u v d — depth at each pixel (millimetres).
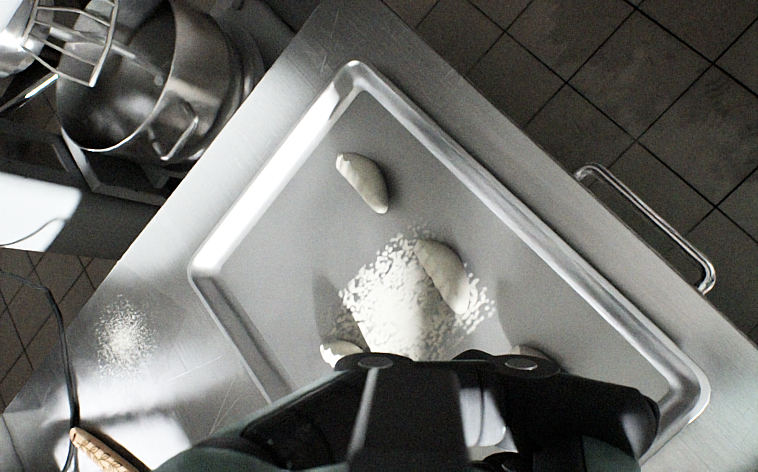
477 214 514
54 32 812
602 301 452
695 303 428
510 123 512
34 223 872
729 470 403
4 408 2220
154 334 680
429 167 542
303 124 597
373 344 542
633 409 160
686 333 428
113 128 988
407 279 537
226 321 611
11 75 2184
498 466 186
